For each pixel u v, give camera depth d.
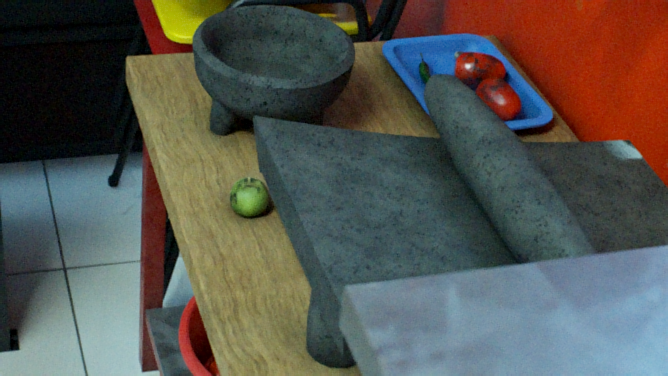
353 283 1.015
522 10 1.727
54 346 1.972
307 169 1.147
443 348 0.763
